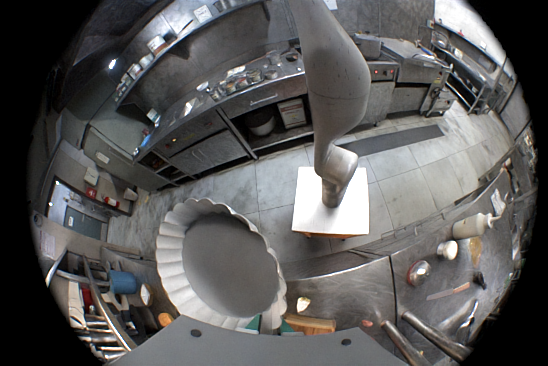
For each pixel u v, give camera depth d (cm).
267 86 88.5
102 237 222.2
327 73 12.7
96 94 50.8
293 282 36.8
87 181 108.2
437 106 103.5
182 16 55.5
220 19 74.1
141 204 214.1
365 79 12.7
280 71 90.3
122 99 80.6
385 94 97.8
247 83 89.5
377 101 105.8
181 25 64.2
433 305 17.1
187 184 187.7
